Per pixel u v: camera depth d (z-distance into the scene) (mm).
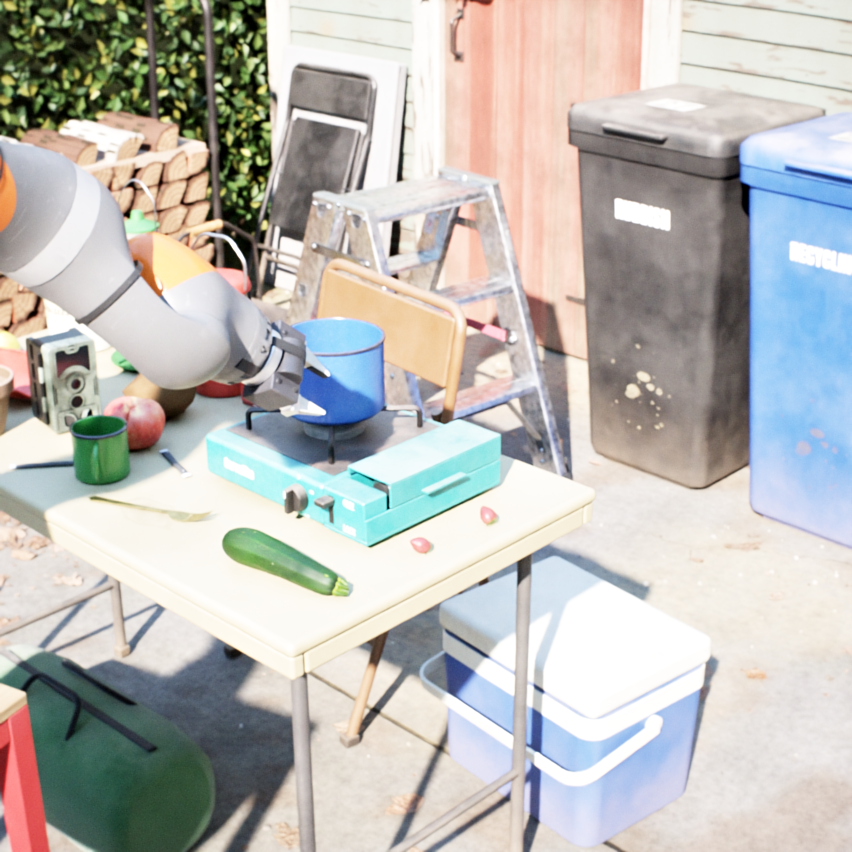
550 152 4524
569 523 2155
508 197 4700
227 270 2480
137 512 2108
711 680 3003
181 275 1599
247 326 1675
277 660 1812
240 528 1956
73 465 2254
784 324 3404
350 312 2896
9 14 4761
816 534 3571
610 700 2397
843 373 3331
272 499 2105
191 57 5206
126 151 4521
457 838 2547
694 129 3395
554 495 2159
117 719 2464
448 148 4827
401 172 5017
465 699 2662
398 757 2768
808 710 2897
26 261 1467
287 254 5090
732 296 3597
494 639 2546
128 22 5028
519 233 4709
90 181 1504
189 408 2462
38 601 3298
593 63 4310
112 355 2652
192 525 2071
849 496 3434
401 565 1966
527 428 3750
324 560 1978
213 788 2492
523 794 2377
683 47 4075
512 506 2126
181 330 1565
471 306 4953
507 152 4649
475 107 4692
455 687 2677
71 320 2666
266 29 5433
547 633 2549
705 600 3304
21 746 1713
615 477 3899
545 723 2489
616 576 3409
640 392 3800
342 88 4950
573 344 4674
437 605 3286
